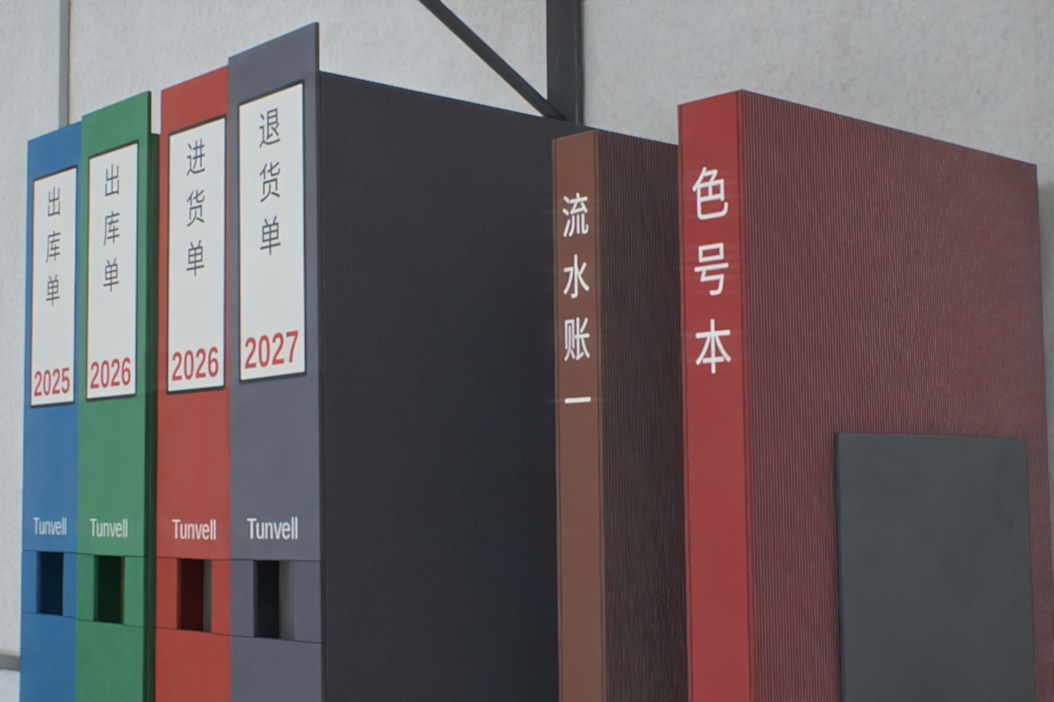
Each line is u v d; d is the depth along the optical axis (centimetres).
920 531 54.7
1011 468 59.1
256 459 61.3
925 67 69.1
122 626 68.5
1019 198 61.5
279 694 59.4
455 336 63.2
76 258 74.2
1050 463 63.9
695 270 51.2
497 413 64.5
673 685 56.3
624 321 55.8
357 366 59.8
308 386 58.9
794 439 50.8
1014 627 58.5
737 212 50.0
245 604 61.4
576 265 56.1
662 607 56.2
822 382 52.0
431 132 63.3
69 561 73.3
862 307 53.8
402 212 61.9
